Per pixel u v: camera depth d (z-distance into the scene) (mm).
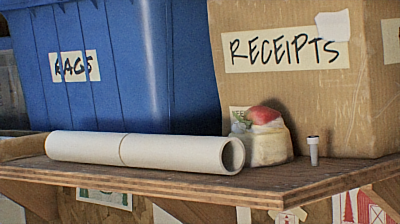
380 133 967
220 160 921
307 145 1019
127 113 1191
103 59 1205
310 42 997
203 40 1193
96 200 1951
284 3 1015
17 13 1341
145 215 1836
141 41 1141
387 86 976
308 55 1001
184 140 969
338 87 977
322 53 987
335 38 975
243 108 1080
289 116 1031
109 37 1182
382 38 971
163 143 989
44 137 1255
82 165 1111
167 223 1785
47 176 1100
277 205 822
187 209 1544
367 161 953
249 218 1613
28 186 2012
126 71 1173
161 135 1009
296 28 1007
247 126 981
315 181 859
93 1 1186
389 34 979
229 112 1106
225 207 1613
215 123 1224
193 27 1177
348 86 969
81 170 1069
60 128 1321
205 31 1194
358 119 965
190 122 1190
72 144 1112
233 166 950
